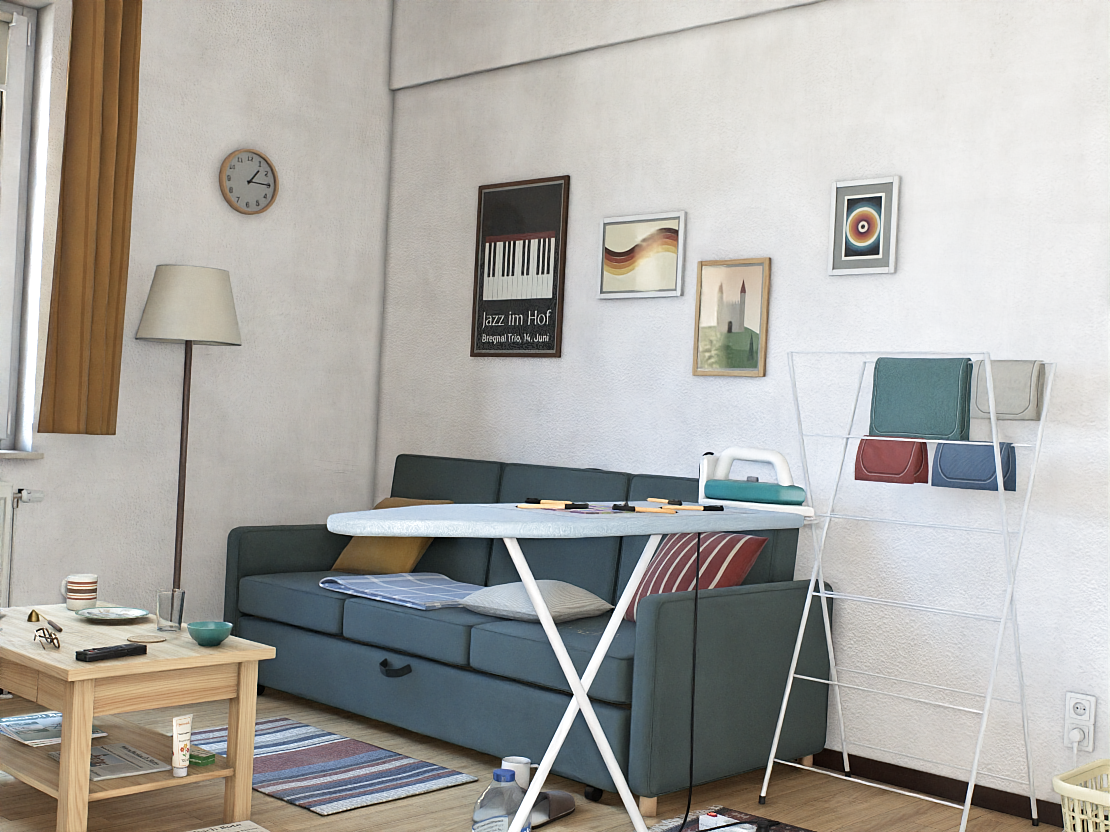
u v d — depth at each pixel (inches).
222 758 134.78
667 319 187.10
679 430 184.89
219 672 130.12
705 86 183.99
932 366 154.32
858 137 167.03
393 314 228.67
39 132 188.04
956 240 157.39
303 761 156.34
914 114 161.79
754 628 152.57
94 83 183.60
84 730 119.52
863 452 156.11
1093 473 145.27
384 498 228.51
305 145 217.92
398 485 212.39
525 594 163.22
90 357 185.49
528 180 206.28
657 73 190.02
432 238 222.38
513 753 153.81
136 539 198.47
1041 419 143.89
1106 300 145.00
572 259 200.13
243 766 131.81
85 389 183.73
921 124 161.09
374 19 227.27
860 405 165.42
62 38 187.54
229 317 192.53
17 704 178.40
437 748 166.32
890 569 161.74
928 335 159.42
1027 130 151.88
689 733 144.33
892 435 157.42
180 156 201.55
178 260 201.91
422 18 224.44
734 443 178.38
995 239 154.04
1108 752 143.06
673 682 142.07
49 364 182.57
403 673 166.07
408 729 167.16
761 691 153.98
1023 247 151.69
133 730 144.29
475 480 200.26
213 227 206.08
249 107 210.00
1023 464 150.74
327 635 180.91
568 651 148.21
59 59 187.33
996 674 152.02
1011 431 151.86
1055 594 147.67
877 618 162.71
